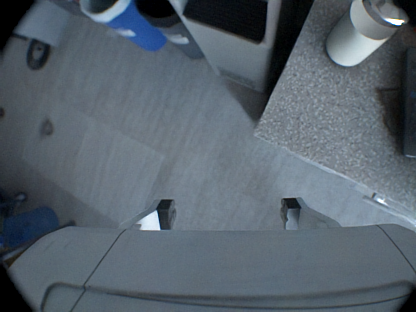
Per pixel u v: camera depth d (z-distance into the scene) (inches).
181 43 38.25
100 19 32.02
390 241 3.44
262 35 20.79
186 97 49.11
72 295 2.81
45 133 58.55
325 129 11.46
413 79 9.48
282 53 41.33
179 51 48.45
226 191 49.27
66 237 3.92
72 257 3.43
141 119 51.83
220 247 3.67
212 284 2.96
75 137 56.31
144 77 50.71
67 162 57.65
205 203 50.54
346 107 11.13
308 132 11.65
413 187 10.71
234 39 23.75
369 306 2.45
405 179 10.78
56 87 56.36
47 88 57.10
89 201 57.24
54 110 57.14
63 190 58.89
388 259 3.07
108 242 3.83
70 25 53.86
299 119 11.69
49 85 56.86
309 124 11.61
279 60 42.20
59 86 56.10
